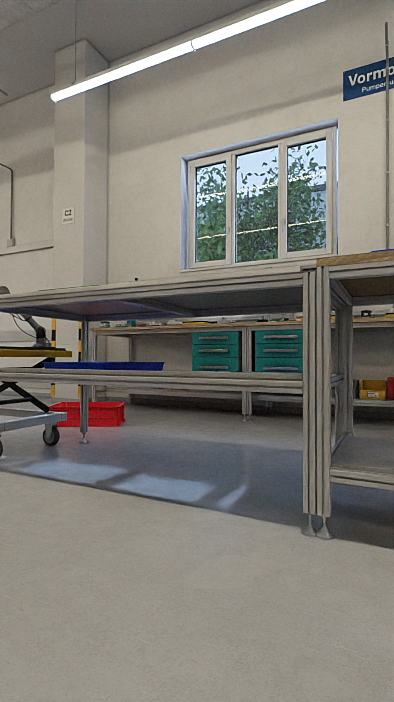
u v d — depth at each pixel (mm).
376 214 3918
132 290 1643
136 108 5197
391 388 3435
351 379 1943
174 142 4937
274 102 4392
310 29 4237
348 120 4051
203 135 4764
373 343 3906
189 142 4845
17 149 6157
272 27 4419
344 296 1684
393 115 3871
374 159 3937
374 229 3923
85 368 1913
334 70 4121
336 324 2017
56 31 4904
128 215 5219
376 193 3922
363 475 1247
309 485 1329
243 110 4548
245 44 4554
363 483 1246
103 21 4754
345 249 4037
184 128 4879
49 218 5835
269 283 1390
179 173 4897
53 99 4114
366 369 3928
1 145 6318
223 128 4652
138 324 5116
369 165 3955
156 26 4820
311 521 1328
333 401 3543
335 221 4207
